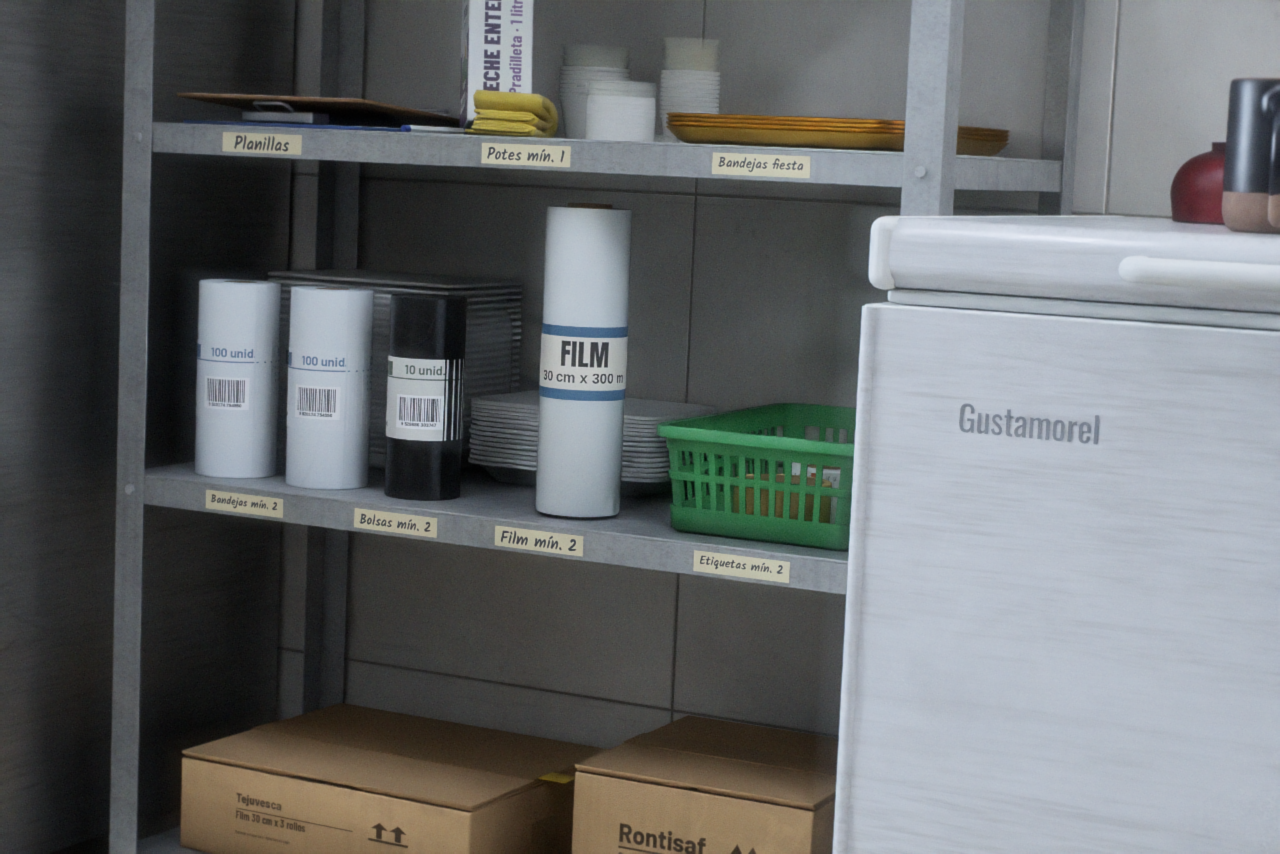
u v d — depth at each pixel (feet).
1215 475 5.523
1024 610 5.757
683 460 8.201
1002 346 5.730
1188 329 5.525
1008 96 8.053
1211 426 5.518
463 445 8.552
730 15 8.492
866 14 8.260
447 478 7.928
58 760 8.432
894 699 5.927
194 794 8.426
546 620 9.026
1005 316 5.721
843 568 7.071
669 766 7.781
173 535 8.891
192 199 8.814
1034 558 5.735
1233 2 7.692
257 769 8.308
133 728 8.318
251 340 8.194
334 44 9.164
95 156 8.321
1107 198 7.932
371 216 9.239
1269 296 5.440
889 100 8.246
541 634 9.041
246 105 8.290
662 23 8.615
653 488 8.175
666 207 8.665
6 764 8.196
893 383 5.864
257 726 8.811
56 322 8.220
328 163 9.198
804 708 8.571
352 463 8.086
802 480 7.238
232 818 8.355
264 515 8.005
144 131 8.096
